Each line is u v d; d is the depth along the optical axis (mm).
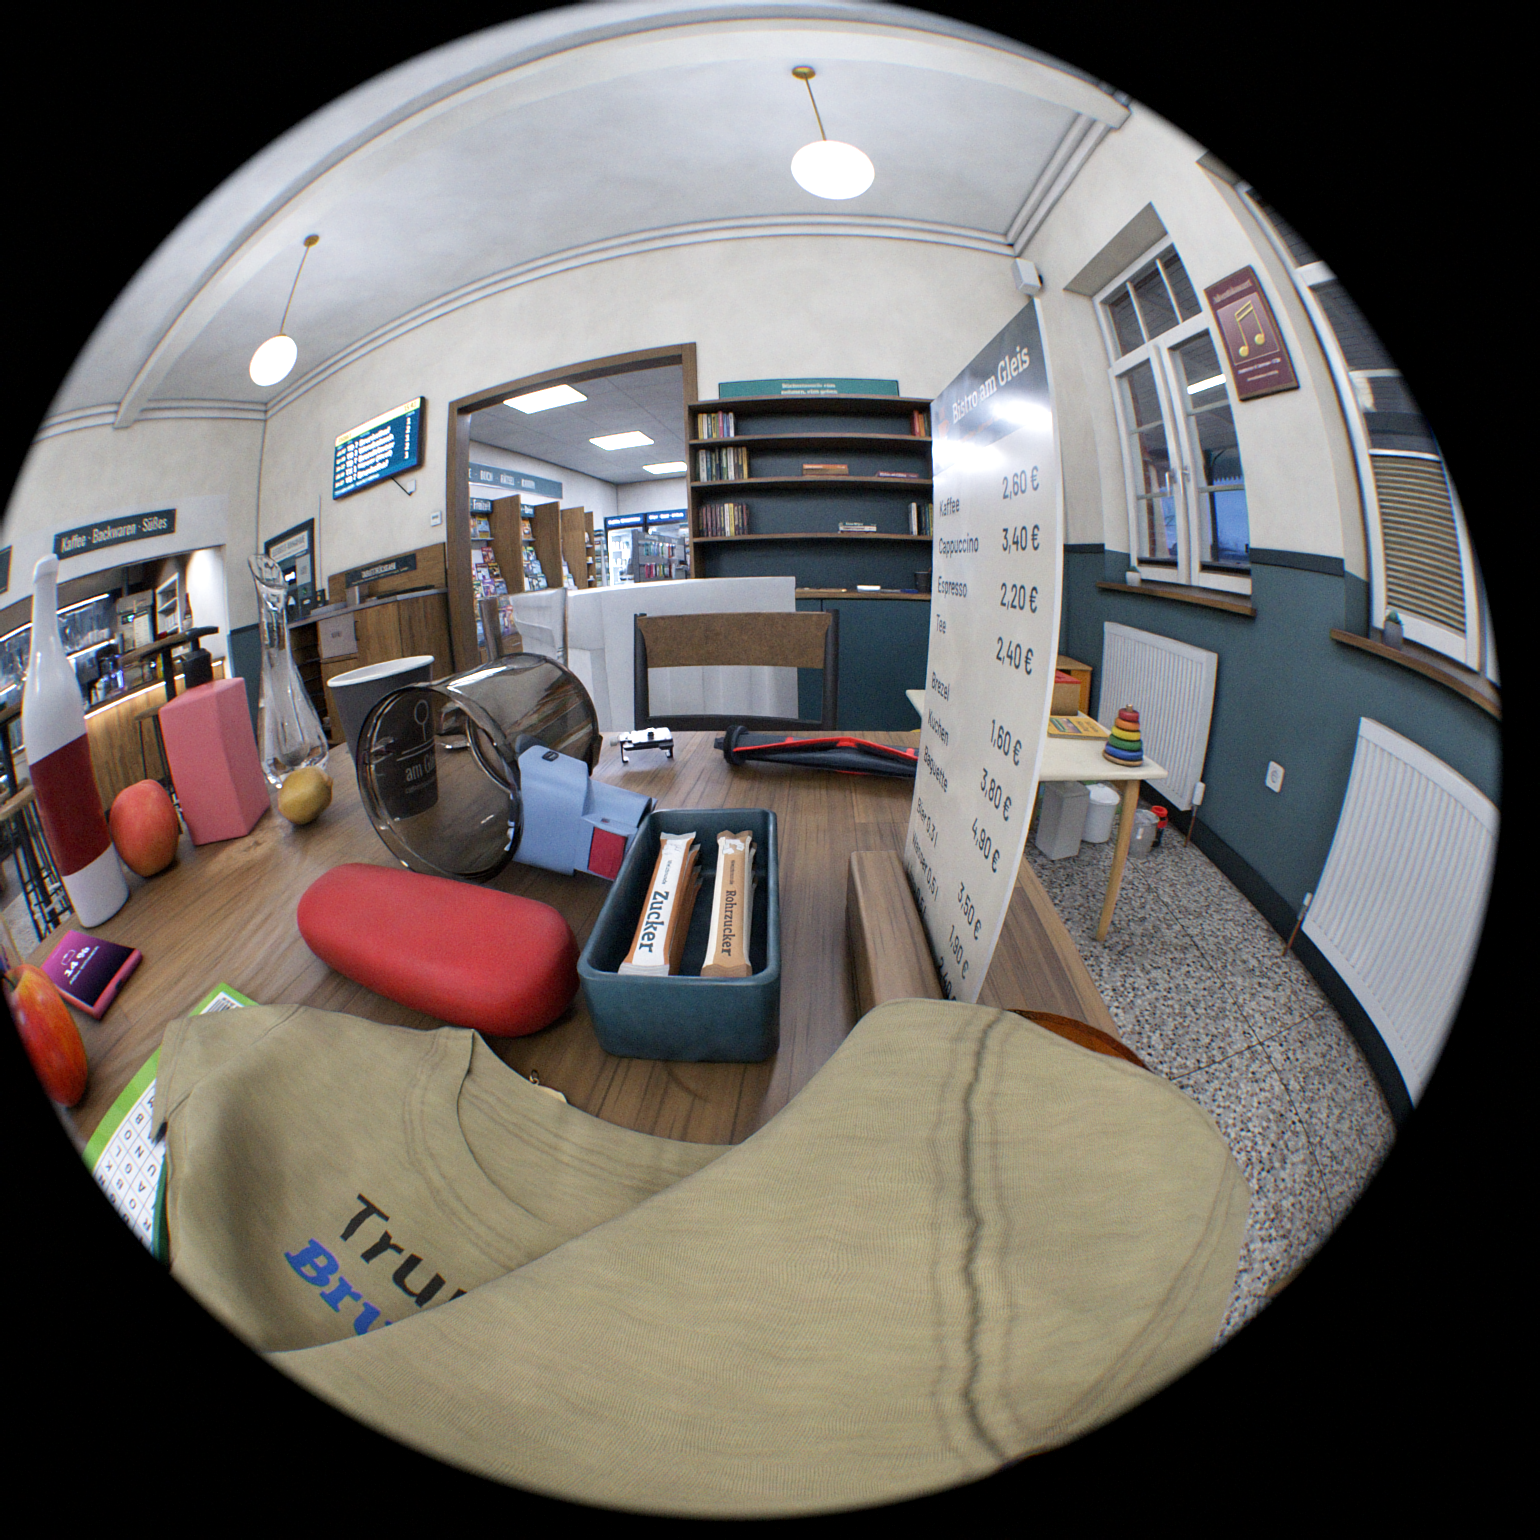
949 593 174
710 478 2720
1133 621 2030
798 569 2966
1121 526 2146
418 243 1669
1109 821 1659
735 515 2788
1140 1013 908
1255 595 1098
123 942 151
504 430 4719
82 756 152
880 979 155
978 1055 79
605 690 1257
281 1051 122
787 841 319
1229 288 545
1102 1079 66
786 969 213
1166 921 1194
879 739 492
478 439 4817
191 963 164
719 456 2680
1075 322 1775
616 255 2361
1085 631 2583
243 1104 84
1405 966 284
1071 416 2203
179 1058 95
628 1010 157
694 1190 65
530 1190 109
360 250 1447
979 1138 61
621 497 9309
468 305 2565
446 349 2702
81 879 138
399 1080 134
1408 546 328
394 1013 175
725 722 1006
